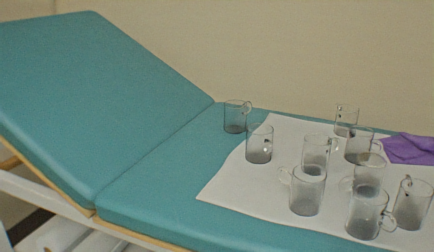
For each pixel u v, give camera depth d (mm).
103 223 649
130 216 611
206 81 1229
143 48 1184
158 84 1061
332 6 996
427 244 551
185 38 1191
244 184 710
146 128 876
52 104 751
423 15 920
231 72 1184
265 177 739
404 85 1012
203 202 647
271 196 675
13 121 656
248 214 618
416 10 921
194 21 1156
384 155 860
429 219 617
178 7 1155
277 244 552
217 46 1164
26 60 806
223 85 1213
